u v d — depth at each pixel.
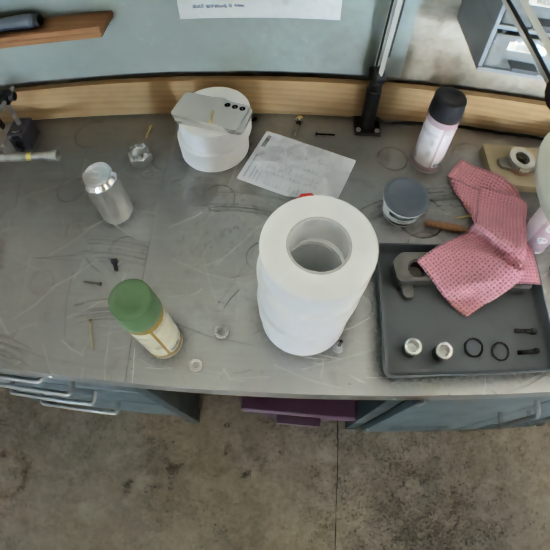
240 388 0.707
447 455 1.466
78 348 0.735
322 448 1.490
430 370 0.713
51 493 1.400
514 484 1.405
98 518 1.369
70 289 0.786
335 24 0.746
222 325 0.747
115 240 0.832
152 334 0.617
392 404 0.978
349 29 0.754
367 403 1.156
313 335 0.629
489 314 0.755
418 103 0.914
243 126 0.816
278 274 0.522
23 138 0.907
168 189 0.884
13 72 0.842
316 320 0.549
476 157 0.923
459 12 0.719
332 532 1.359
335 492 1.421
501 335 0.737
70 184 0.895
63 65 0.835
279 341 0.689
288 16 0.735
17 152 0.944
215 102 0.835
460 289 0.746
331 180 0.889
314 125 0.959
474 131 0.958
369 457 1.473
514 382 0.702
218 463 1.468
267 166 0.906
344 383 0.710
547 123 0.917
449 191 0.880
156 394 1.025
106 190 0.745
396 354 0.726
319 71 0.852
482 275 0.739
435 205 0.864
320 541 1.346
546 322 0.729
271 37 0.781
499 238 0.744
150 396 1.040
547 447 1.458
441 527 1.352
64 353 0.731
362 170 0.902
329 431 1.517
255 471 1.456
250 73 0.907
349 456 1.476
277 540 1.349
